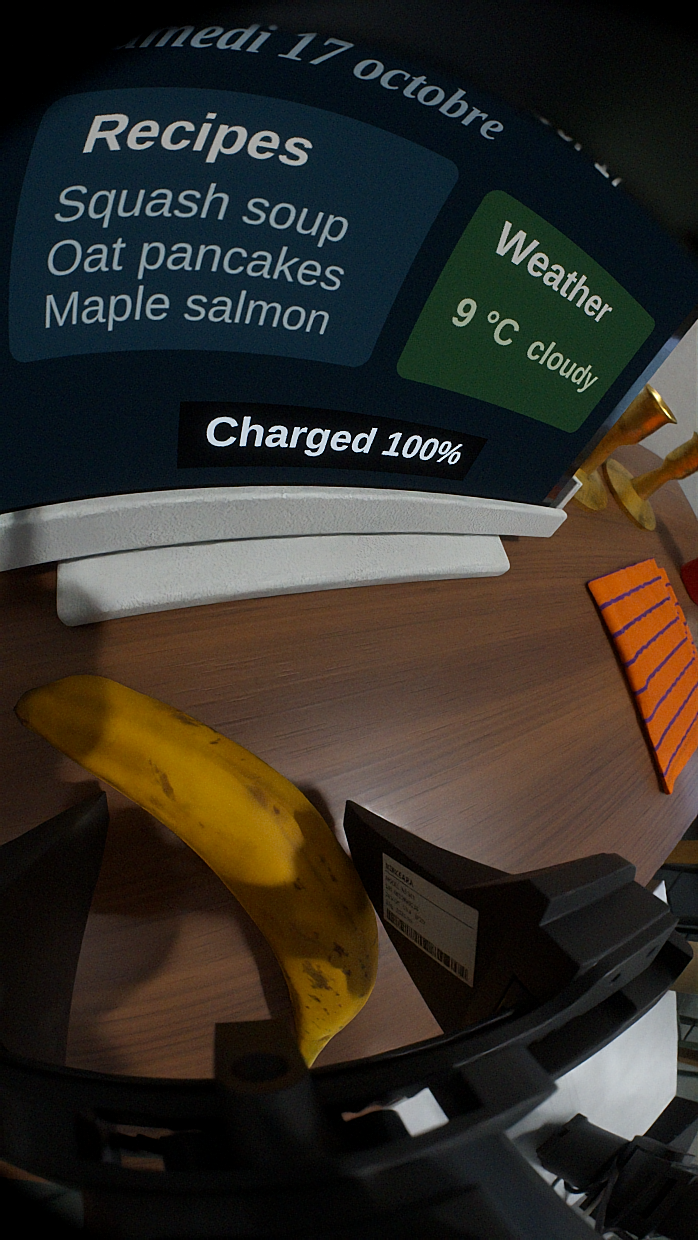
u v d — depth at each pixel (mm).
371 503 134
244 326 67
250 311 64
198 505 99
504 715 181
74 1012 53
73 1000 55
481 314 89
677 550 408
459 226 61
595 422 152
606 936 51
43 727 71
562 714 204
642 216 62
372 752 142
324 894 86
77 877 57
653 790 236
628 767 225
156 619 112
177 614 117
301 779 125
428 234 62
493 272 77
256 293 61
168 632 114
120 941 74
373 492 133
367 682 149
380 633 159
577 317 98
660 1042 235
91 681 81
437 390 110
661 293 92
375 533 157
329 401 98
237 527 114
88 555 93
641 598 292
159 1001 72
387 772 142
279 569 130
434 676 167
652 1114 198
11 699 77
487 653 187
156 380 67
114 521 86
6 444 51
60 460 66
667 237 69
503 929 60
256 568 126
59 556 82
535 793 178
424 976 76
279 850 85
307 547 139
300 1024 80
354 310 76
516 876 71
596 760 209
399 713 153
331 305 72
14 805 69
